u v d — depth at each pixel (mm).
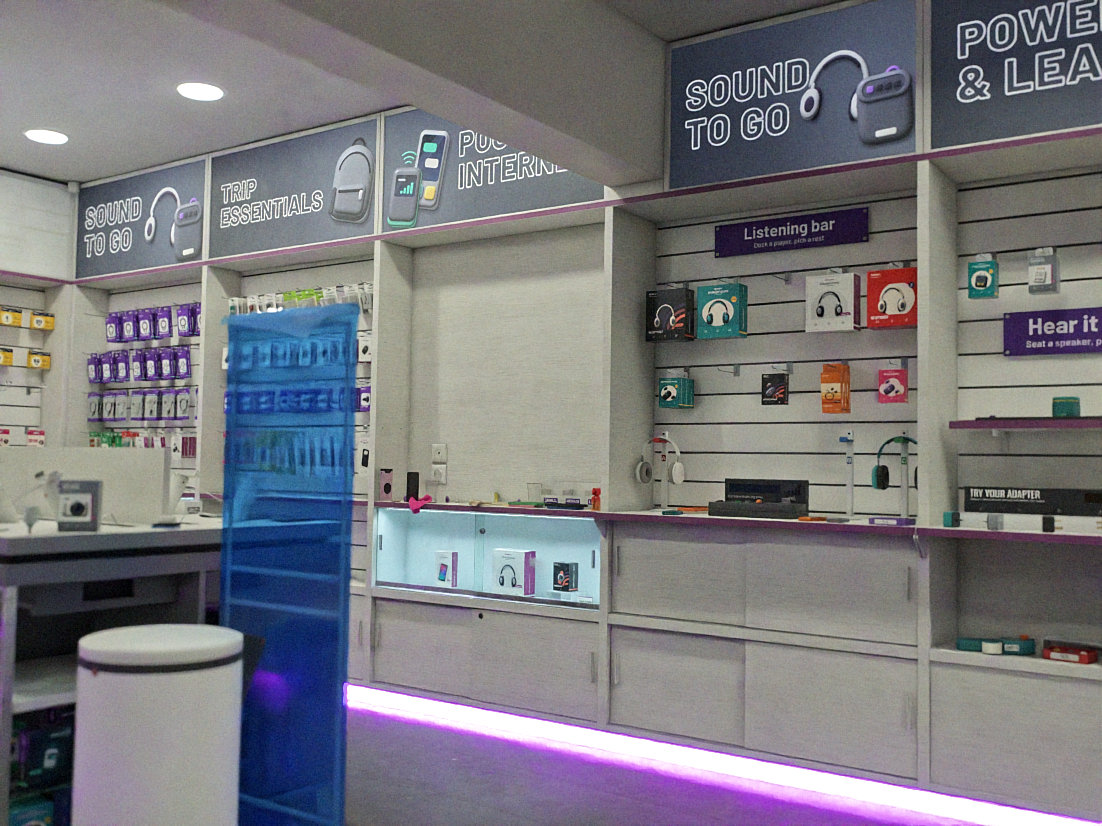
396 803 3459
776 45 3835
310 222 5193
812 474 4024
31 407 6377
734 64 3927
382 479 4826
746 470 4178
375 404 4870
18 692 2627
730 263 4264
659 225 4460
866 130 3629
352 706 4821
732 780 3780
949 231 3684
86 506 2716
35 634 3070
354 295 5114
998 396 3659
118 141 5518
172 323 6131
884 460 3871
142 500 3100
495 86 3233
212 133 5355
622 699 4082
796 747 3657
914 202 3857
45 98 4875
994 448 3658
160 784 2251
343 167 5081
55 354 6346
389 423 4936
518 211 4465
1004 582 3617
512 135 3559
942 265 3607
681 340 4218
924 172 3502
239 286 5792
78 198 6366
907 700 3438
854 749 3543
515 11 3321
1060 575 3519
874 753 3505
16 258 6085
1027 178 3642
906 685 3457
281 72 4497
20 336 6317
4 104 4968
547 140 3607
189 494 5610
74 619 3167
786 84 3805
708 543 3909
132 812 2237
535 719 4349
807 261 4079
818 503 4004
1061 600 3514
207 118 5121
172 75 4554
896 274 3713
